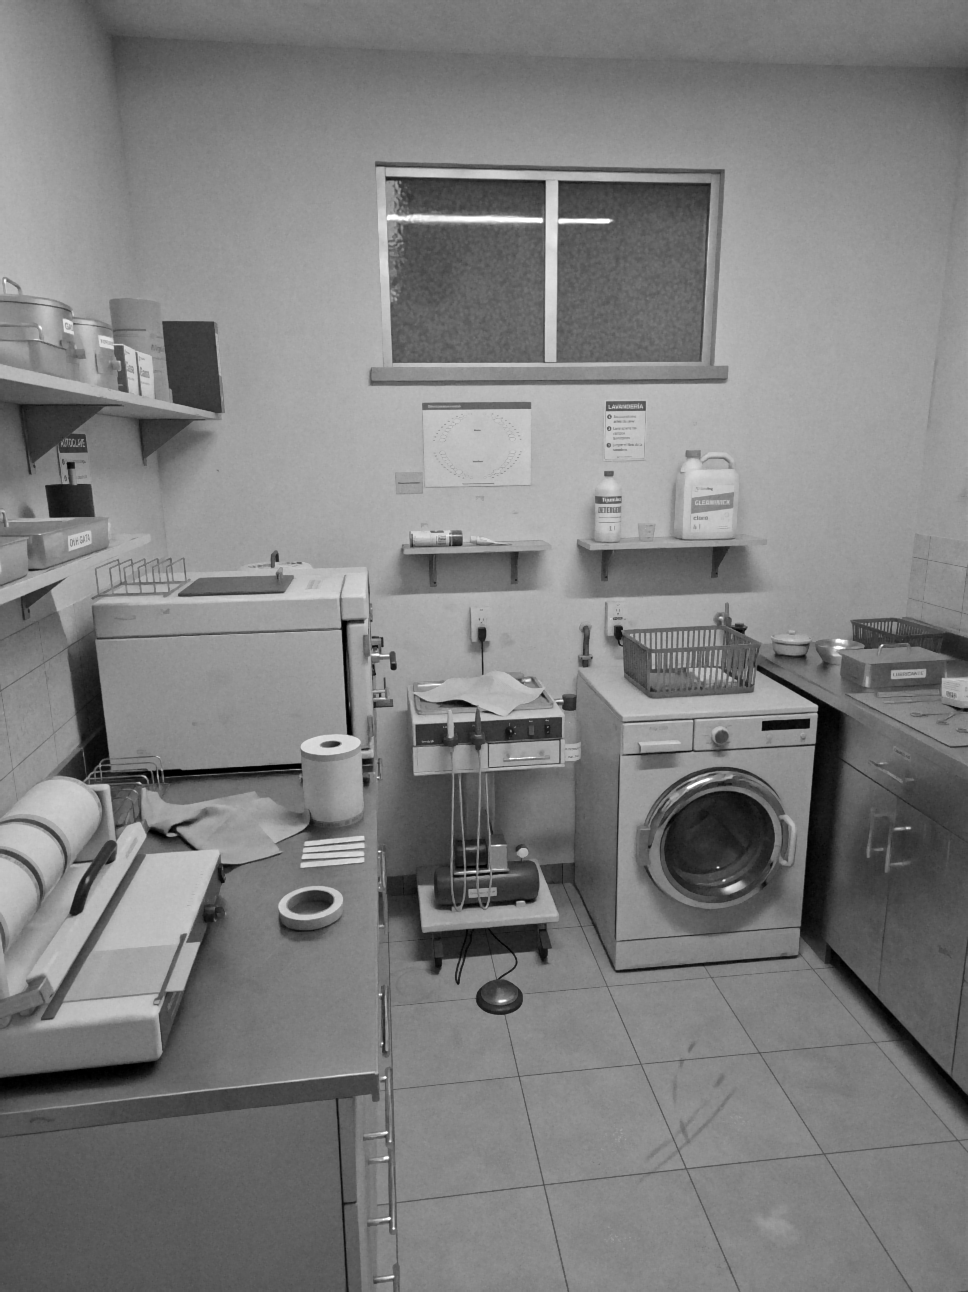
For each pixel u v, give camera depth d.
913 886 2.164
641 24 2.358
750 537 2.844
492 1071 2.228
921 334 2.866
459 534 2.705
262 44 2.439
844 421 2.902
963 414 2.763
